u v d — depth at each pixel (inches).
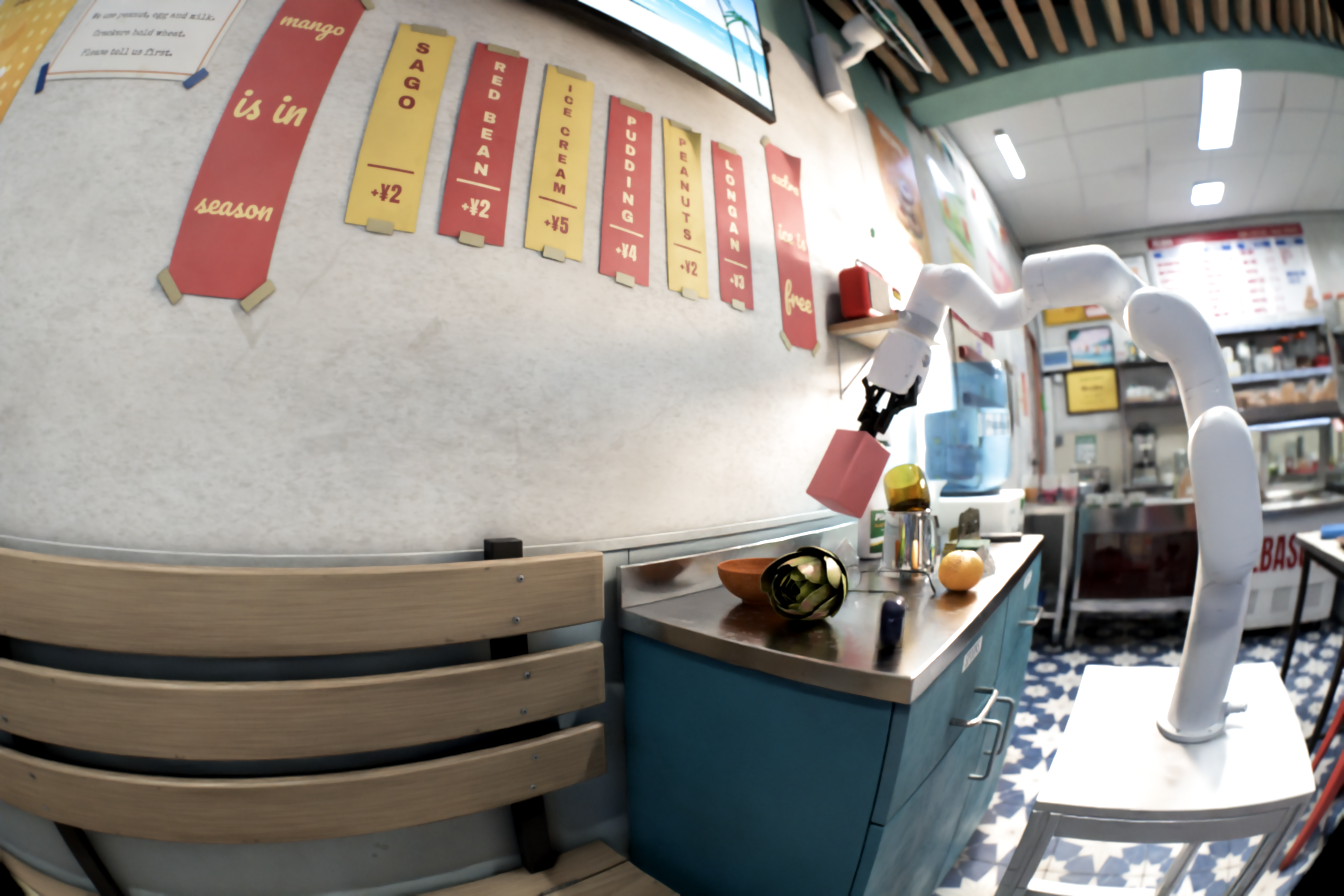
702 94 36.69
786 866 17.97
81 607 8.98
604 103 30.00
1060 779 13.90
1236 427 11.56
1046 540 105.93
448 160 23.07
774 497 38.14
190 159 14.01
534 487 25.61
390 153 20.90
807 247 44.07
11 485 7.90
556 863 22.00
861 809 16.06
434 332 22.63
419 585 19.16
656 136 32.87
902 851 17.31
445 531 22.36
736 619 24.97
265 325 17.28
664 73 34.01
